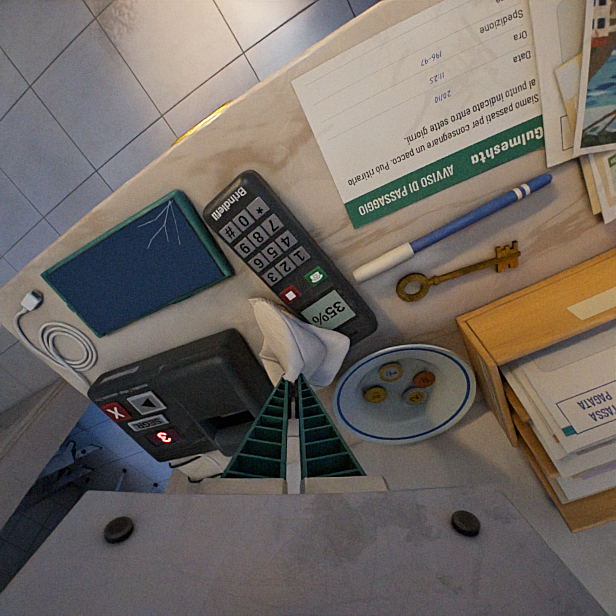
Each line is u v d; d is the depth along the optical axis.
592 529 0.196
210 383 0.246
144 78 0.829
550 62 0.166
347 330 0.240
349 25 0.165
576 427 0.178
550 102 0.176
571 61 0.163
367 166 0.203
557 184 0.203
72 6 0.736
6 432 1.233
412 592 0.051
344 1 0.731
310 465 0.107
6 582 1.427
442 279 0.238
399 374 0.285
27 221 1.051
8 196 1.005
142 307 0.252
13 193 1.000
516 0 0.153
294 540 0.062
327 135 0.194
